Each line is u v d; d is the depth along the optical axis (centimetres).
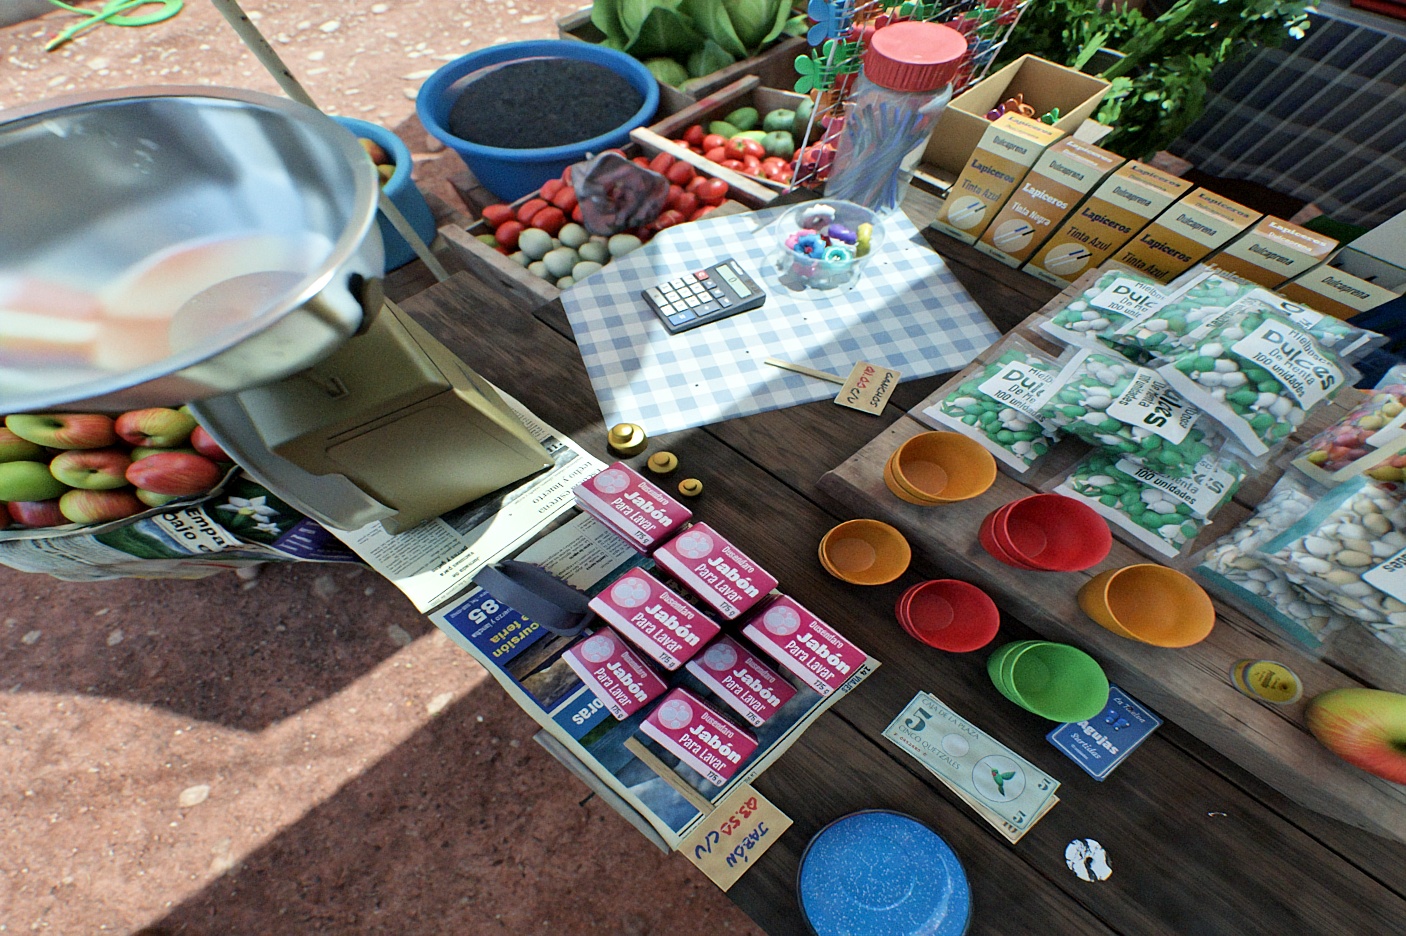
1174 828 39.5
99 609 113.2
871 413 53.9
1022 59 67.5
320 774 100.4
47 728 103.7
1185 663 37.5
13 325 24.1
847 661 36.7
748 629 37.3
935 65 46.6
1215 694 36.7
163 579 115.9
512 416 48.9
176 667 108.4
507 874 93.7
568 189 97.6
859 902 37.4
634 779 40.9
